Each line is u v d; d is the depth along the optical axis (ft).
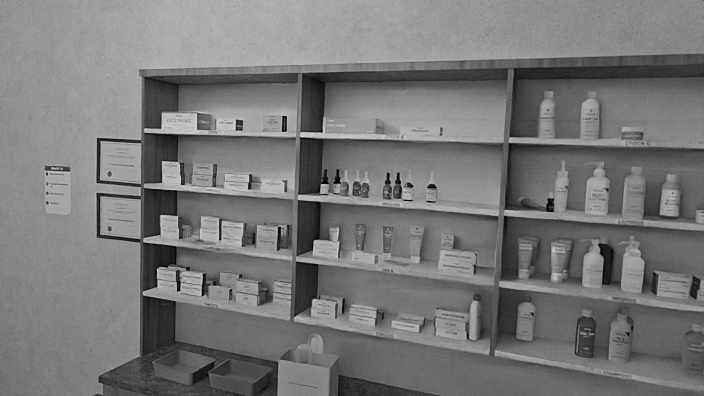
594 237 5.728
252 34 7.204
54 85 8.636
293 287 6.350
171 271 7.237
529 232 5.974
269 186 6.635
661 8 5.411
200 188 6.761
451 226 6.300
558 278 5.465
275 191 6.609
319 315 6.400
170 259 7.732
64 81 8.548
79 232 8.644
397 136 5.745
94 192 8.464
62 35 8.499
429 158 6.345
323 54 6.834
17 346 9.384
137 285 8.257
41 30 8.664
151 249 7.330
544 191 5.886
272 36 7.092
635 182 5.156
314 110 6.521
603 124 5.623
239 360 7.325
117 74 8.129
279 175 7.121
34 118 8.856
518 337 5.912
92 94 8.344
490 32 6.049
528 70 5.305
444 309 6.135
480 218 6.167
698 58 4.636
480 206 5.723
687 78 5.314
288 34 7.002
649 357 5.509
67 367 8.952
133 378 6.609
